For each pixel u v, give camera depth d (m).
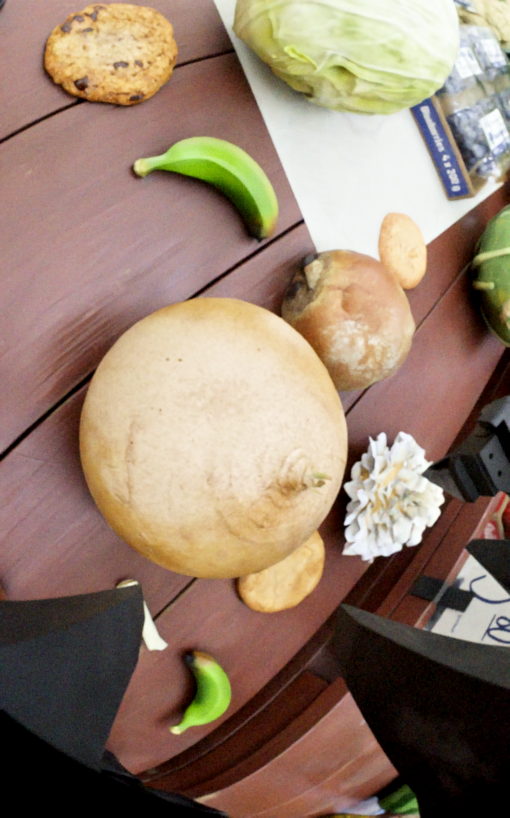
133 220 0.238
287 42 0.229
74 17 0.183
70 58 0.188
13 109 0.176
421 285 0.436
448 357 0.469
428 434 0.441
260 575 0.280
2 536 0.167
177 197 0.258
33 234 0.195
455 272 0.485
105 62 0.208
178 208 0.259
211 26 0.268
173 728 0.196
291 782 0.210
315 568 0.316
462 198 0.468
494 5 0.603
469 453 0.211
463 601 0.320
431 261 0.451
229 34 0.280
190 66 0.259
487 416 0.211
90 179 0.218
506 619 0.283
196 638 0.247
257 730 0.250
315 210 0.339
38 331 0.198
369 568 0.401
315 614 0.327
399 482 0.327
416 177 0.439
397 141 0.419
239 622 0.274
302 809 0.207
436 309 0.454
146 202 0.244
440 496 0.348
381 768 0.313
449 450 0.502
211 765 0.201
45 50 0.182
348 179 0.366
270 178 0.309
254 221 0.283
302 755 0.225
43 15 0.173
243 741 0.237
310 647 0.335
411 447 0.364
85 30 0.190
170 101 0.251
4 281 0.184
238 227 0.290
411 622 0.316
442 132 0.433
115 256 0.231
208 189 0.274
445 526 0.400
